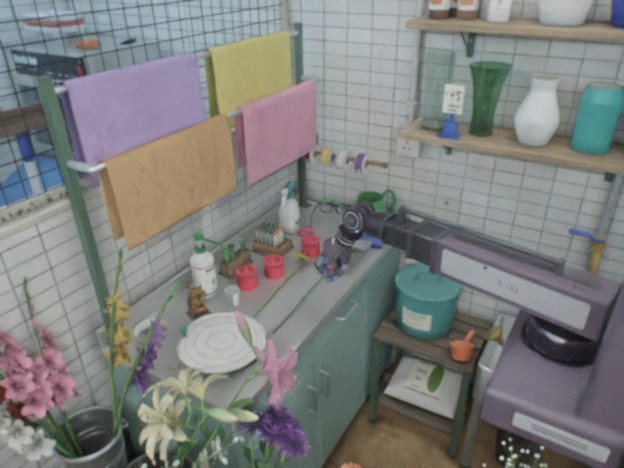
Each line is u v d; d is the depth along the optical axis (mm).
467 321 2066
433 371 2164
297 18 1939
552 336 998
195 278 1593
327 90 2008
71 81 1136
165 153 1296
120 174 1187
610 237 1697
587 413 864
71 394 1280
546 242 1818
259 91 1728
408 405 2153
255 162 1648
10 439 1094
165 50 2357
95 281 1335
